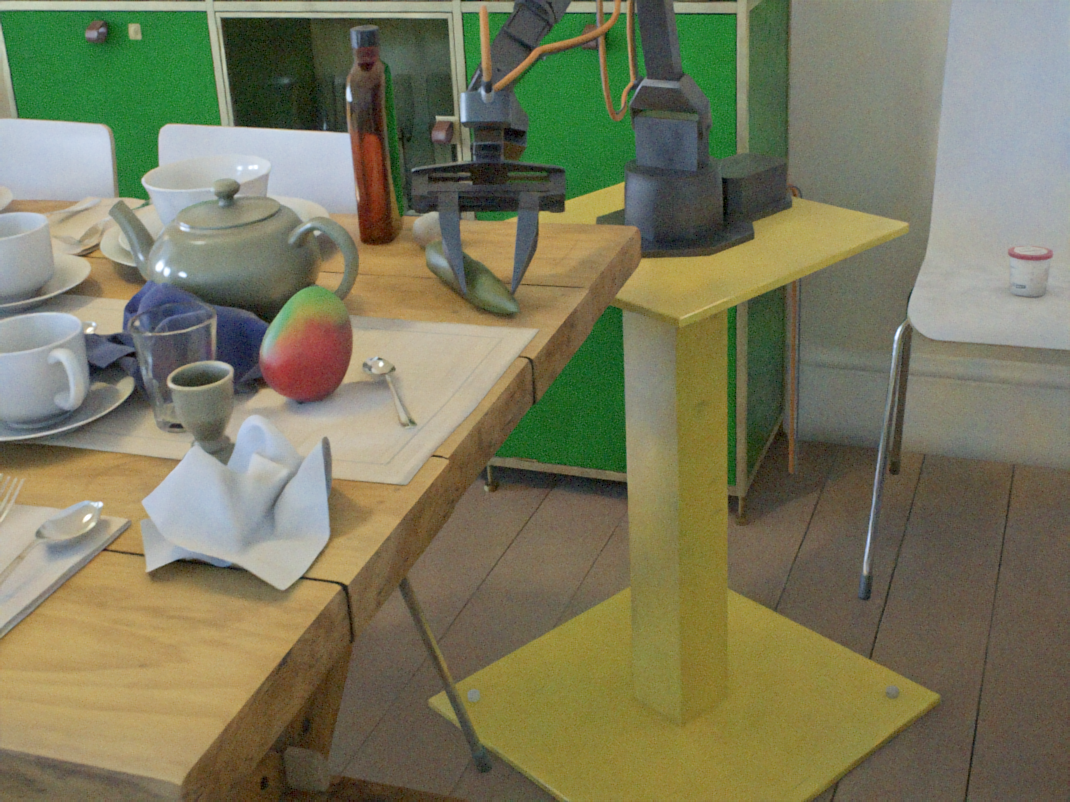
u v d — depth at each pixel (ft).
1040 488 8.609
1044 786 6.196
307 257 4.363
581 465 8.683
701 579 6.468
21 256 4.637
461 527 8.590
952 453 9.040
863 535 8.227
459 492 3.635
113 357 3.965
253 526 3.216
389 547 3.215
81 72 8.992
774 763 6.374
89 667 2.795
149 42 8.726
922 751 6.456
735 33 7.395
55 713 2.663
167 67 8.744
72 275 4.855
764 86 7.925
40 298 4.598
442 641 7.492
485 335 4.271
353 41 4.993
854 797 6.204
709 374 6.146
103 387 3.957
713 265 5.591
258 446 3.459
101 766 2.527
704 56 7.497
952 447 9.026
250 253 4.234
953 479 8.776
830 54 8.496
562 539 8.389
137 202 5.775
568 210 6.377
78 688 2.733
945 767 6.348
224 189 4.336
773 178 6.157
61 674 2.779
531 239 4.411
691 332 5.997
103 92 8.985
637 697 6.853
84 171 6.073
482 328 4.325
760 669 7.025
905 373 8.326
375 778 6.511
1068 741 6.460
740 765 6.375
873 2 8.300
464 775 6.491
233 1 8.414
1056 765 6.316
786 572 7.911
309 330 3.778
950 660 7.074
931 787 6.233
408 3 8.003
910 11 8.243
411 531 3.329
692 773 6.345
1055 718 6.614
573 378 8.485
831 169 8.743
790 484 8.841
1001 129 7.804
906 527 8.304
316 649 2.923
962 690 6.848
